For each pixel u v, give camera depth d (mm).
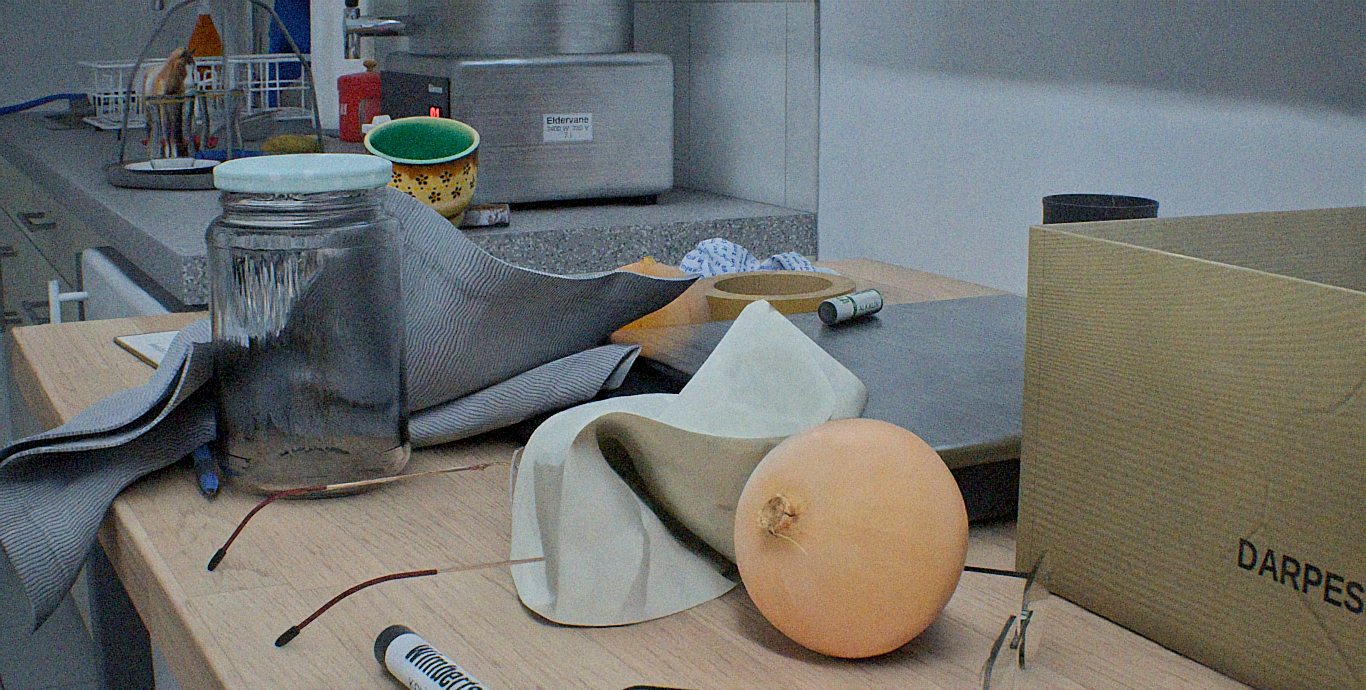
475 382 859
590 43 1645
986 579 676
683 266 1226
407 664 552
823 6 1588
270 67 3070
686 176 1844
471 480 818
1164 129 1202
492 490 801
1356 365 506
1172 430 587
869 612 564
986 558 703
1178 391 583
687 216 1599
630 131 1659
